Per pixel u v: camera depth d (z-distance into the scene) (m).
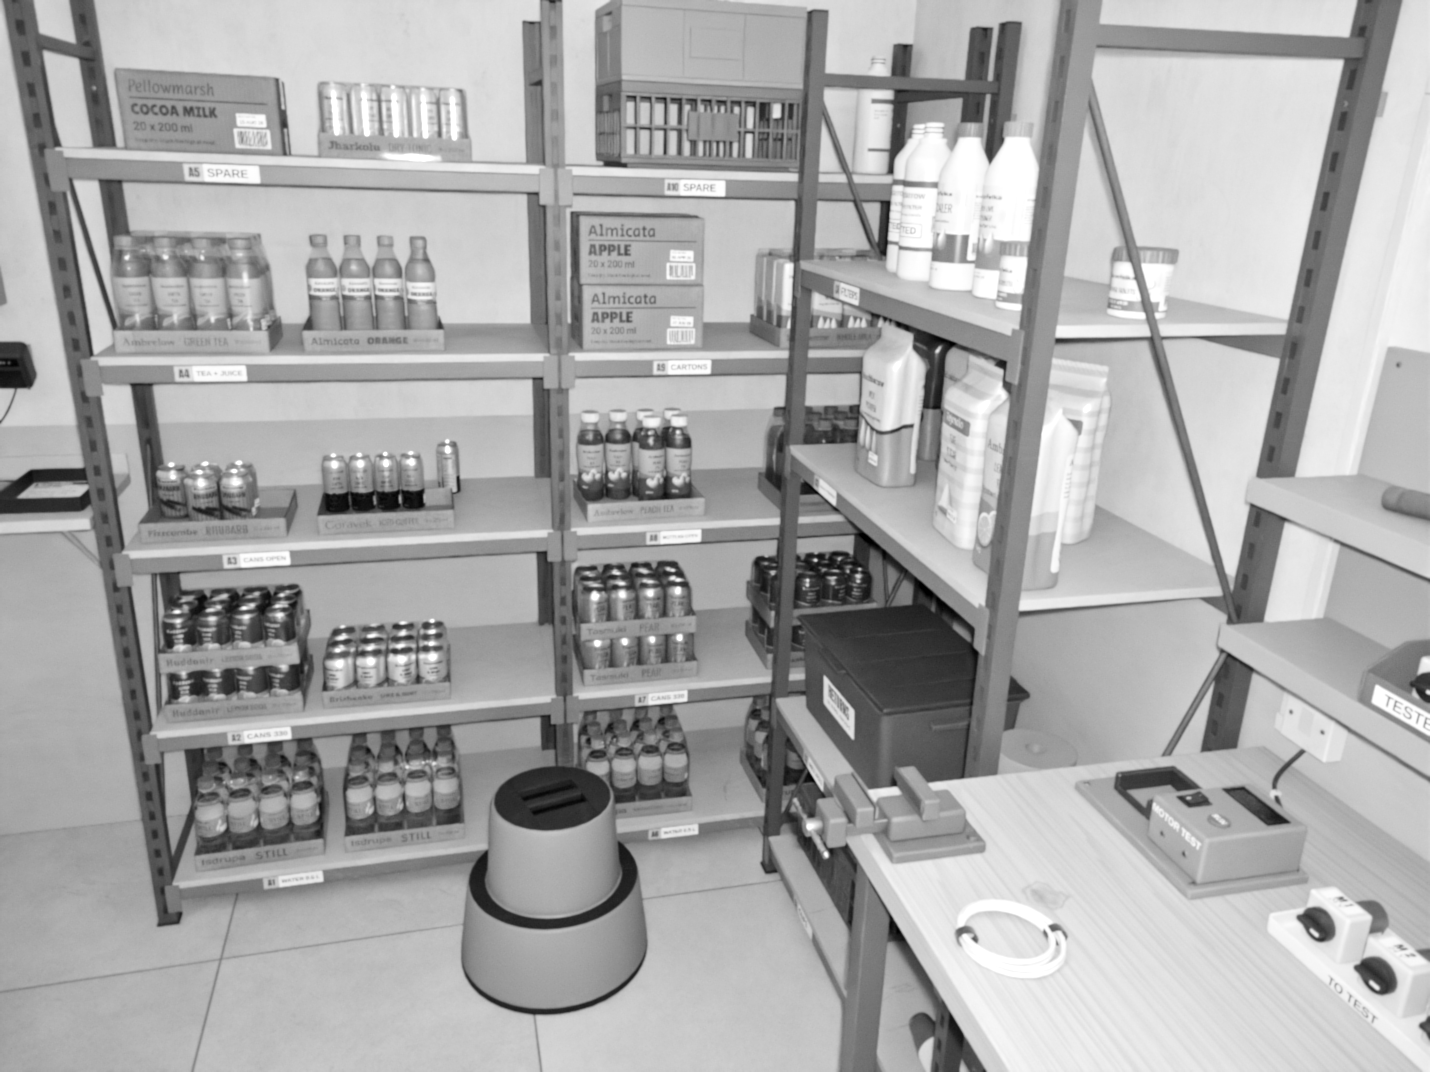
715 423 2.980
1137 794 1.518
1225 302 1.742
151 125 2.061
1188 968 1.214
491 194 2.648
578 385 2.852
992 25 2.396
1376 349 1.457
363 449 2.770
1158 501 1.926
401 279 2.412
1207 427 1.795
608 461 2.659
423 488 2.545
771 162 2.402
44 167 2.011
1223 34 1.359
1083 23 1.303
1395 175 1.434
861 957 1.538
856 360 2.527
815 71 2.178
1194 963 1.222
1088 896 1.325
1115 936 1.259
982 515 1.700
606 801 2.373
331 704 2.516
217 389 2.640
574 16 2.567
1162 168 1.873
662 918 2.624
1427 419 1.389
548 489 2.768
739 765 3.079
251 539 2.354
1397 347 1.430
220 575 2.786
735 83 2.326
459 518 2.530
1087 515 1.851
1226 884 1.335
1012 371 1.472
